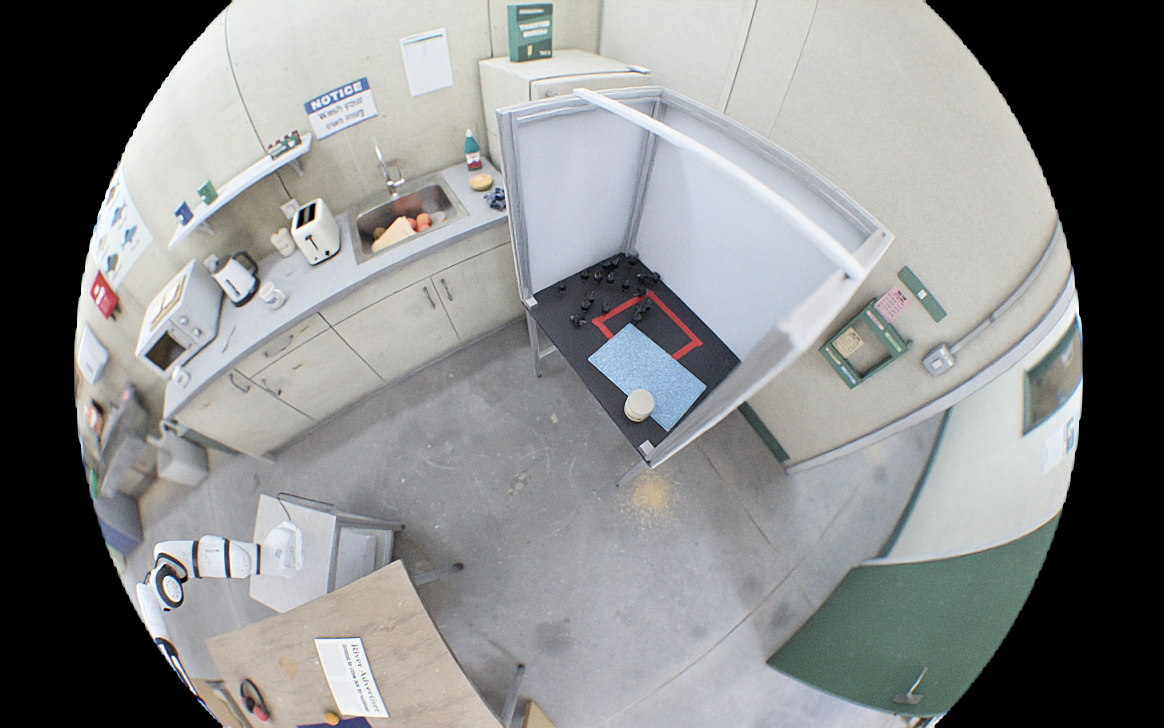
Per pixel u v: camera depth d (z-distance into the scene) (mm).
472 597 1373
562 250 1261
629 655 1267
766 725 994
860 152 694
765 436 1792
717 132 805
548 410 1870
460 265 1434
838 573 1426
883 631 784
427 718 588
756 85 854
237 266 962
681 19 874
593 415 1869
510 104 1097
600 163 1005
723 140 807
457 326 1756
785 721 986
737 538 1558
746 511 1632
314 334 1192
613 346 1258
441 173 1489
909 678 425
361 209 1330
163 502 1206
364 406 1810
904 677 453
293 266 1161
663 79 1165
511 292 1798
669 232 1236
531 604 1379
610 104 665
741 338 1202
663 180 1103
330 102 892
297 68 670
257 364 1070
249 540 1308
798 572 1450
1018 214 270
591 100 699
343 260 1172
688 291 1331
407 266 1260
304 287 1100
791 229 794
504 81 1031
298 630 652
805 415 1457
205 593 1010
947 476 1375
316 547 899
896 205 680
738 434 1847
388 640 703
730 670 1204
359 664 639
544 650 1269
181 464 1169
